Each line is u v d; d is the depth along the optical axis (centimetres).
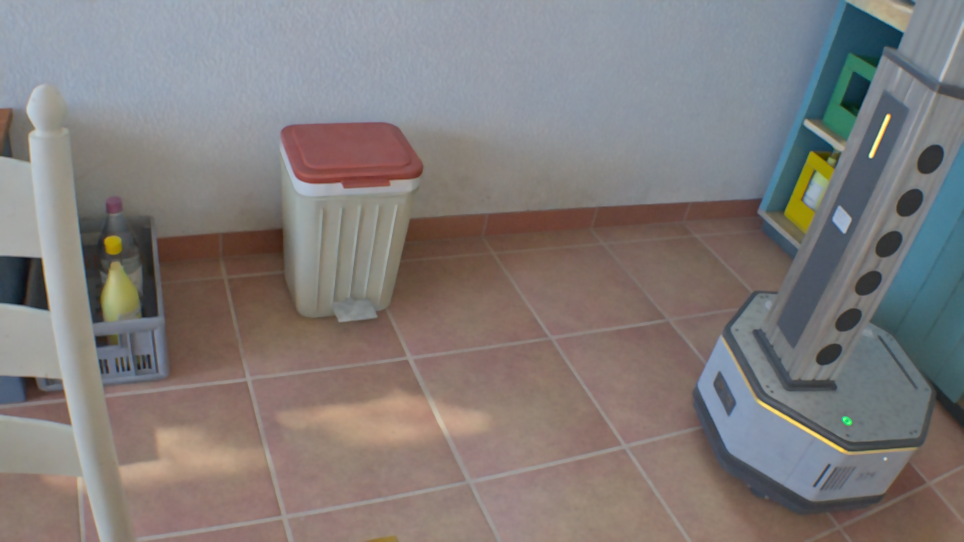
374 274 172.3
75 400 57.1
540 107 196.3
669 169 228.5
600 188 222.1
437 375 166.6
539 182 211.7
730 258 232.3
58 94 47.0
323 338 169.2
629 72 200.2
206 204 175.1
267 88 163.9
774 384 142.9
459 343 176.6
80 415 57.9
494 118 192.9
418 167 159.4
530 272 205.6
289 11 155.0
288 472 137.3
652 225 239.8
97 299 163.9
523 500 142.4
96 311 160.5
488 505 140.0
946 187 177.8
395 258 172.0
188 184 170.0
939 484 163.5
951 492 161.8
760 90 223.2
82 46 140.5
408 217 166.7
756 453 145.2
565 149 208.1
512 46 181.8
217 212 177.6
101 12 138.1
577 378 174.2
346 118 176.5
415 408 157.2
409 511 135.6
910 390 149.1
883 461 137.2
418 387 162.4
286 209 167.3
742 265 230.3
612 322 194.0
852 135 127.3
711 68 210.4
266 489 133.0
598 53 192.7
